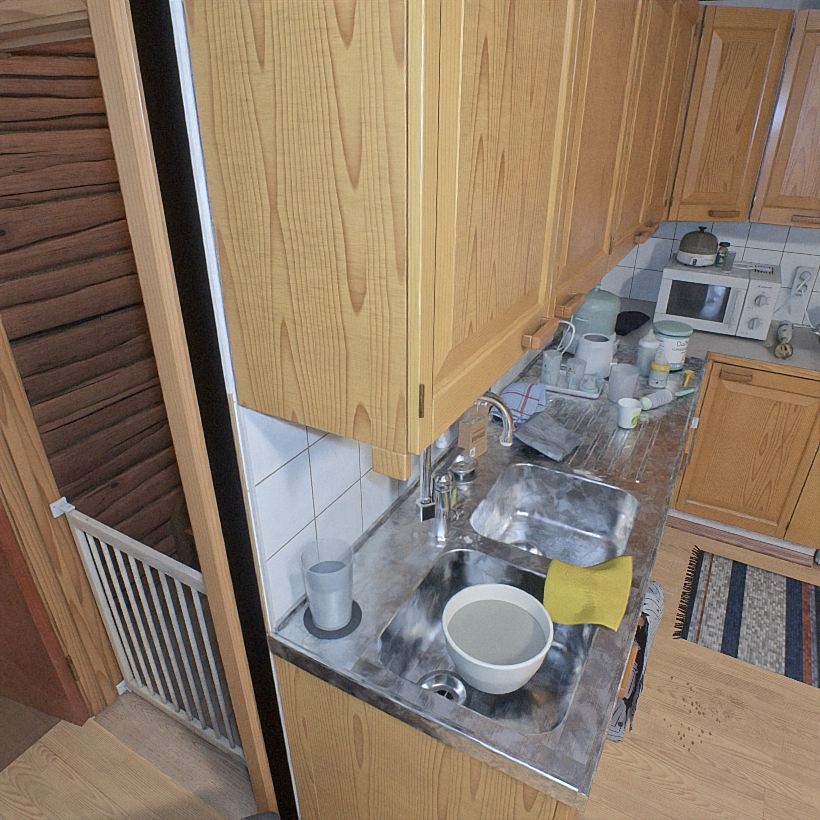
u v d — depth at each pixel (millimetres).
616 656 999
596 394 1886
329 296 669
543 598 1197
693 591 2350
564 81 869
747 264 2486
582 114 984
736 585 2377
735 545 2601
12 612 1598
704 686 1958
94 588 1687
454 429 1621
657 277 2812
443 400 729
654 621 1190
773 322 2607
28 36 800
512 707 1088
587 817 1587
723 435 2398
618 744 1778
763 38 1967
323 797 1220
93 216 1761
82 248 1757
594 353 1988
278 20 560
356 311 659
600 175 1192
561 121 895
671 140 2002
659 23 1384
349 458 1151
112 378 1959
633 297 2907
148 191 727
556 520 1568
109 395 1961
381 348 663
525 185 813
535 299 1006
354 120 565
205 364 830
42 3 681
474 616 1153
